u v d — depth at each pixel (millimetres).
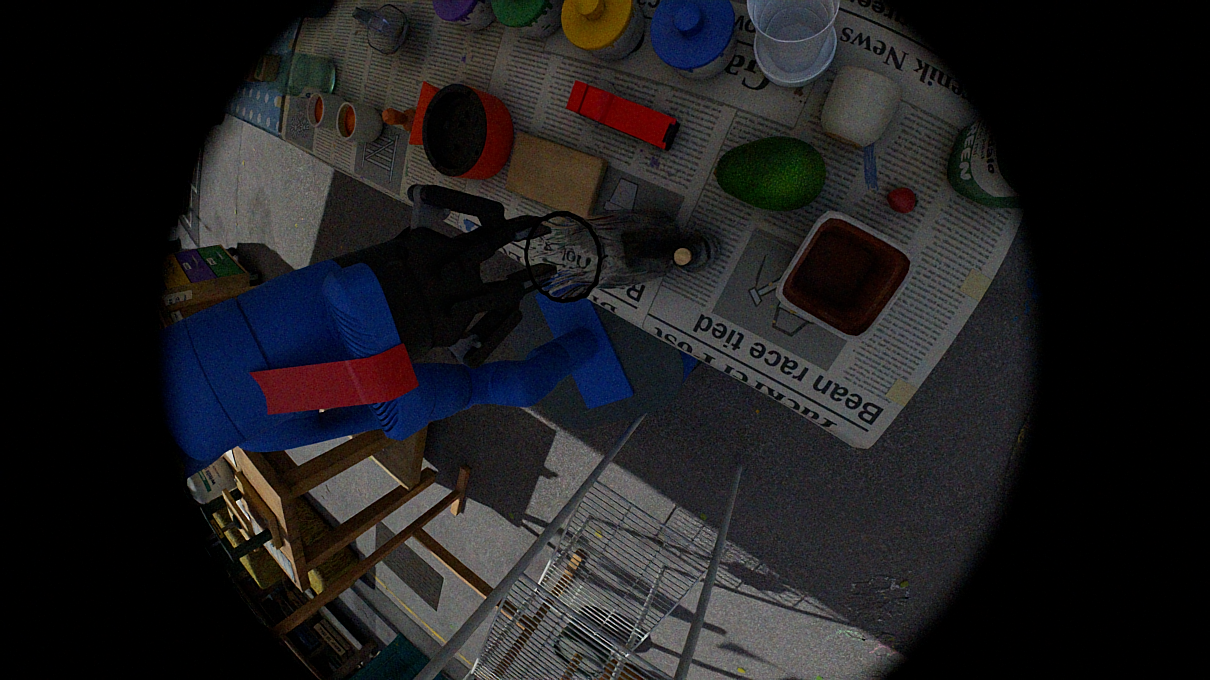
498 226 273
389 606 2940
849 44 316
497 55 474
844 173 352
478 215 255
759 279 415
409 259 226
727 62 359
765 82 359
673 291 461
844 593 1195
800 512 1195
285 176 1960
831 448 1101
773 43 273
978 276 321
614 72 420
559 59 442
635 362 973
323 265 194
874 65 313
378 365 165
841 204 361
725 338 449
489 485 1837
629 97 421
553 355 823
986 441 900
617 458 1455
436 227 1541
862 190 350
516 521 1824
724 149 395
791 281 346
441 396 564
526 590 1961
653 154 428
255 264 2385
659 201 439
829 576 1205
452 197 235
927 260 340
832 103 303
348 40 582
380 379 168
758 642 1406
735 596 1393
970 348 875
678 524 1415
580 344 924
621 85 421
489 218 266
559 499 1652
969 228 315
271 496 1124
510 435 1676
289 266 2162
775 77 340
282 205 2042
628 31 367
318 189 1841
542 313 1058
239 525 1149
